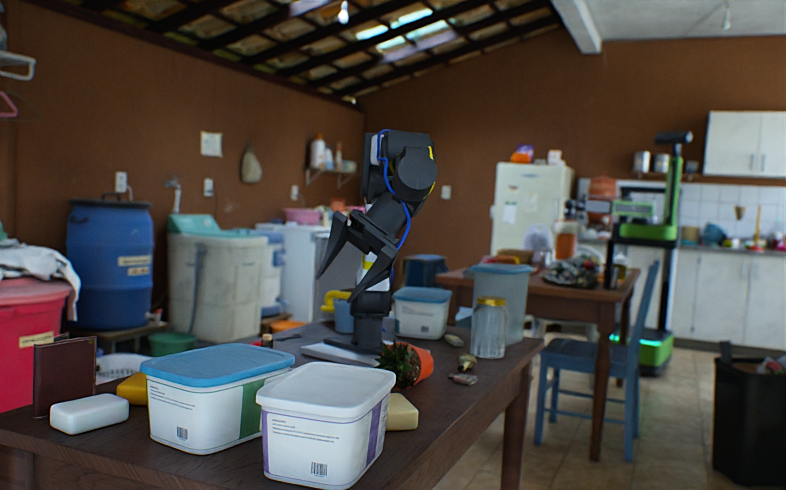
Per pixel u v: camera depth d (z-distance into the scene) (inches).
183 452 34.15
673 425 142.62
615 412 149.36
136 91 168.34
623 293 115.97
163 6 172.00
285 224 223.98
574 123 254.72
